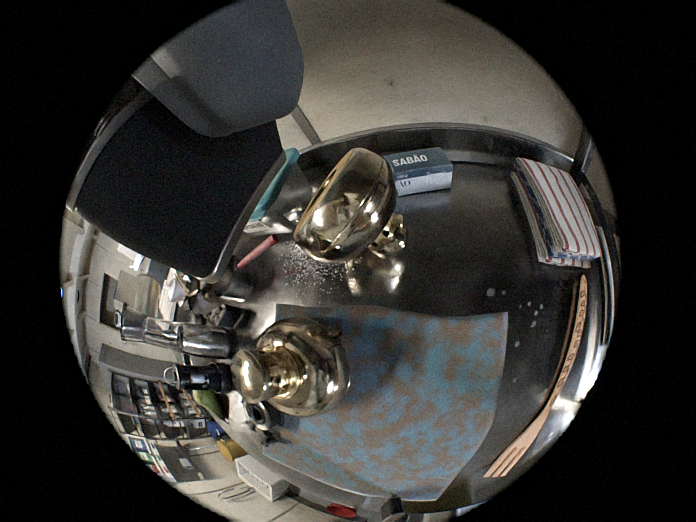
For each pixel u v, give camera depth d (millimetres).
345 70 131
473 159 189
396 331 162
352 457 109
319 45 88
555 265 89
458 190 189
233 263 294
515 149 129
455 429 86
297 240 140
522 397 60
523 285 113
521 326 100
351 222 109
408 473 71
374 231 119
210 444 746
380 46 82
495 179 166
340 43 85
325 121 227
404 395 130
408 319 162
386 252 171
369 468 93
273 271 269
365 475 87
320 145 262
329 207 107
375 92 161
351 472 95
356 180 103
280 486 435
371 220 112
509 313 113
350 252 128
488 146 158
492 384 92
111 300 978
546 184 86
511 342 100
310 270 238
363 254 214
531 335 88
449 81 102
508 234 139
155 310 215
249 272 270
